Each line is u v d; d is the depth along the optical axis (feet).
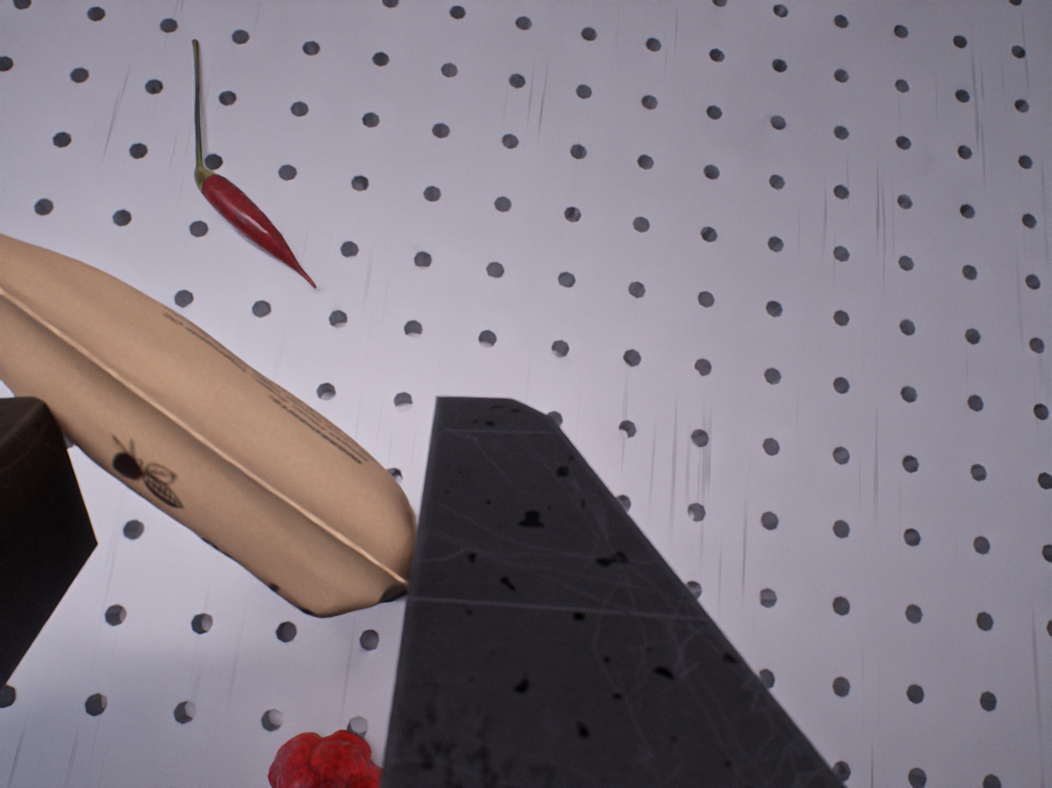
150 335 0.344
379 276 0.901
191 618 0.795
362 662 0.803
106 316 0.337
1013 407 0.951
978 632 0.881
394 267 0.905
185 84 0.930
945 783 0.839
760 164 0.991
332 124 0.939
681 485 0.883
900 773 0.836
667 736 0.202
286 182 0.915
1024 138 1.044
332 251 0.902
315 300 0.886
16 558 0.320
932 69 1.054
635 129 0.983
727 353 0.926
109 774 0.755
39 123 0.898
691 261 0.949
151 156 0.904
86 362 0.304
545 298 0.917
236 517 0.321
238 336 0.867
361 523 0.315
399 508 0.346
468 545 0.263
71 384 0.321
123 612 0.825
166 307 0.394
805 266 0.964
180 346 0.352
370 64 0.963
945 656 0.871
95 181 0.890
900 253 0.983
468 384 0.883
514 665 0.220
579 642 0.228
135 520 0.816
